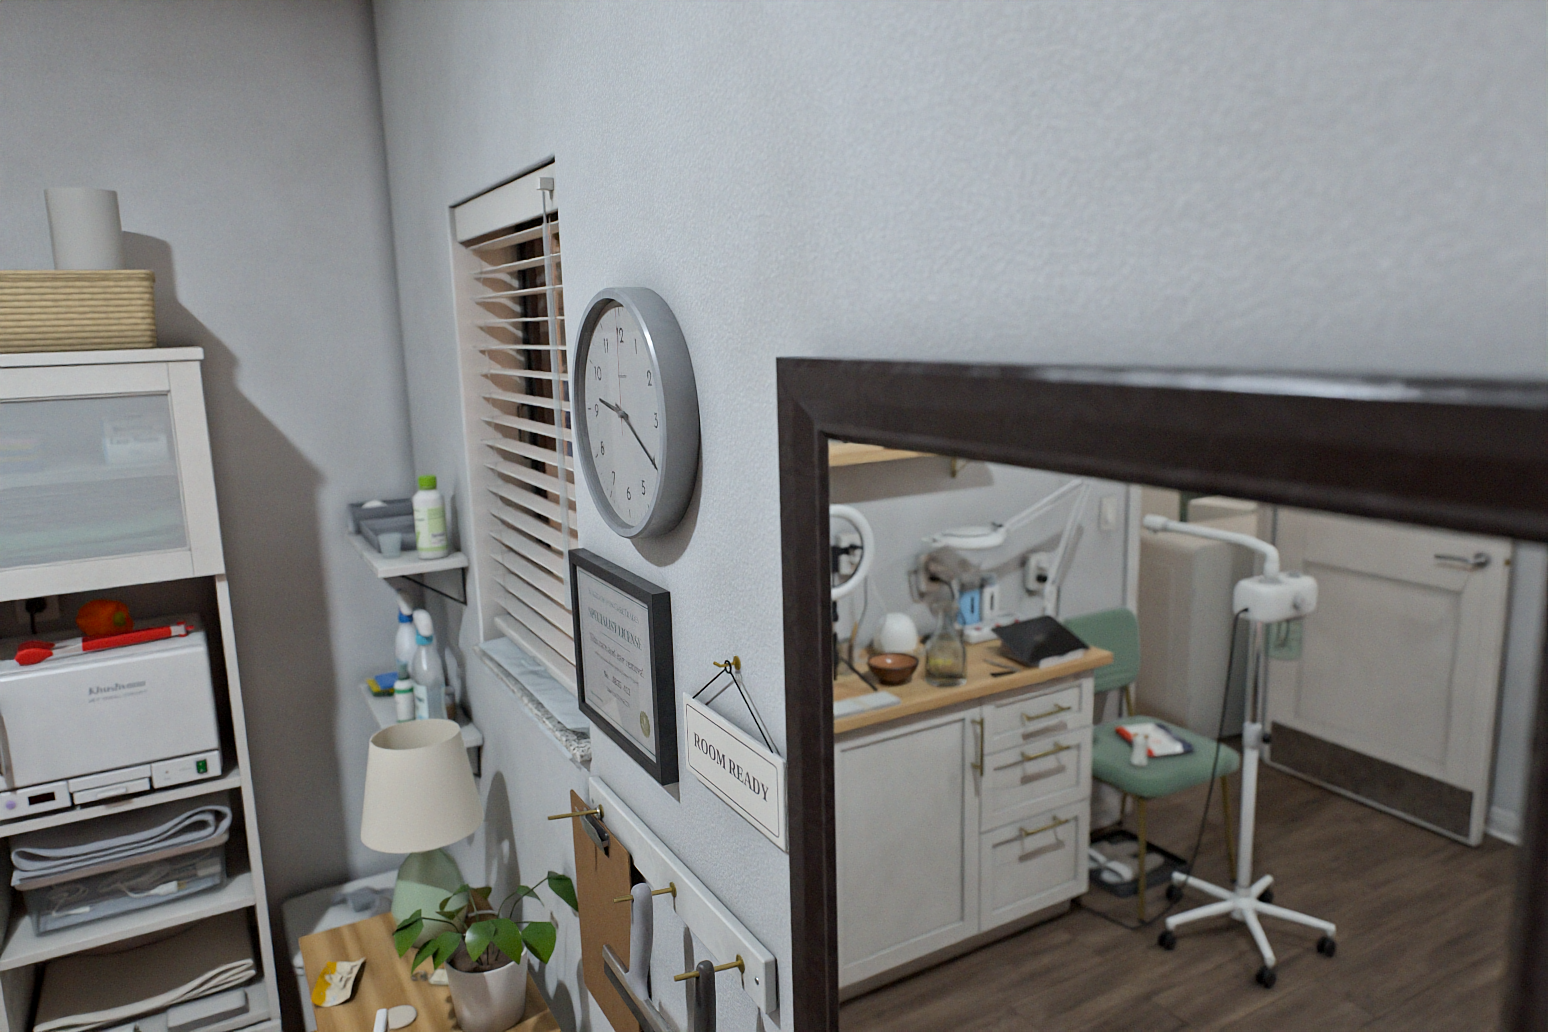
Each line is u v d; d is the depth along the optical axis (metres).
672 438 1.058
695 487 1.097
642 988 1.213
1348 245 0.466
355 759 2.486
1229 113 0.510
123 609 2.012
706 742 1.111
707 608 1.104
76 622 2.169
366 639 2.460
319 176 2.275
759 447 0.965
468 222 1.825
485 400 1.983
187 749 1.950
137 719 1.903
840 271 0.818
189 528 1.892
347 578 2.420
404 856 2.577
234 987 2.163
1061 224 0.613
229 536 2.287
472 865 2.362
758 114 0.900
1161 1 0.537
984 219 0.669
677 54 1.022
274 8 2.190
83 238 1.873
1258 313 0.508
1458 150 0.423
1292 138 0.484
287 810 2.426
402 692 2.158
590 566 1.349
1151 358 0.567
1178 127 0.536
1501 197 0.411
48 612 2.111
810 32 0.817
